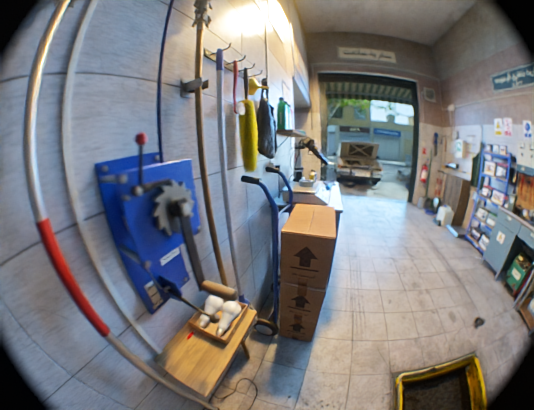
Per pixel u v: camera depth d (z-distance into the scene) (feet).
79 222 0.625
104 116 0.720
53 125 0.380
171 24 0.924
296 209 3.227
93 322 0.495
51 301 0.323
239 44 2.083
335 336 3.094
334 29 8.607
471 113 4.429
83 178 0.656
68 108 0.440
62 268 0.403
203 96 1.644
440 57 5.427
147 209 0.808
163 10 0.758
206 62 1.549
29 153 0.222
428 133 8.850
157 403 0.756
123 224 0.959
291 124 4.068
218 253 1.842
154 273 1.216
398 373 1.631
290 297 2.729
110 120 0.773
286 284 2.673
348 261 5.858
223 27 1.619
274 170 3.340
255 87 2.391
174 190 0.944
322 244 2.269
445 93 6.597
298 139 12.788
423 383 1.191
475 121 4.249
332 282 4.942
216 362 1.126
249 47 2.395
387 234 7.328
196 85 1.301
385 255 5.811
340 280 4.974
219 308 1.678
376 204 11.533
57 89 0.321
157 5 0.671
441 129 8.196
